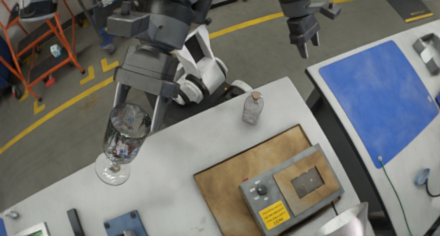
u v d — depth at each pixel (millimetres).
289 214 553
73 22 1817
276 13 2056
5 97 1739
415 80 803
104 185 646
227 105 739
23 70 1850
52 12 274
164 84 360
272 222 546
